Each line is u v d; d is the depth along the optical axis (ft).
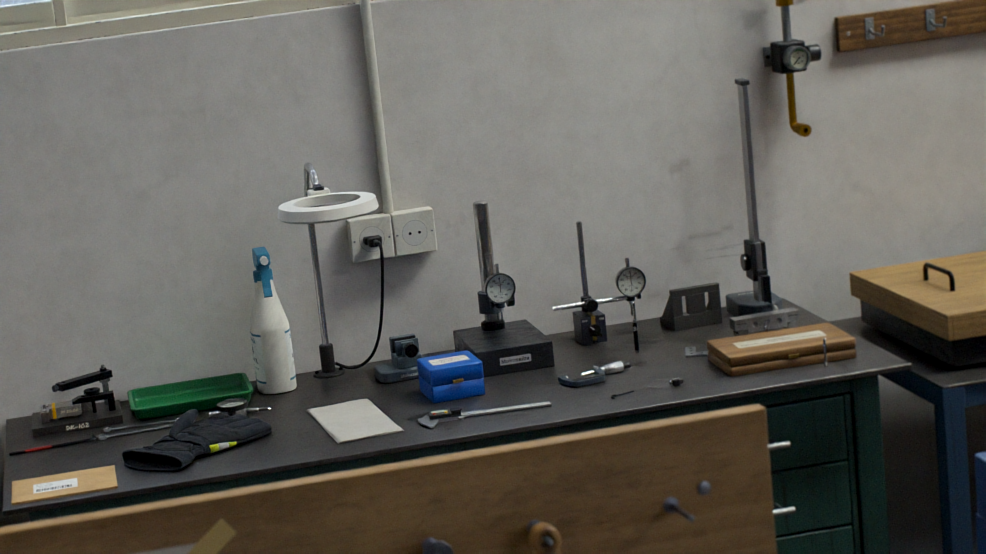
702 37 12.703
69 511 10.789
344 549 5.292
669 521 5.418
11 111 12.132
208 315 12.537
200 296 12.508
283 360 12.203
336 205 11.259
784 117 12.879
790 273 13.073
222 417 11.578
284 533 5.259
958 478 11.350
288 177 12.460
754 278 12.493
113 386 12.525
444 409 11.435
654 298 12.962
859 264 13.134
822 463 11.430
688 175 12.850
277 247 12.527
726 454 5.408
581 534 5.386
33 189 12.235
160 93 12.249
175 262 12.447
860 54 12.882
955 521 11.394
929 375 11.485
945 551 11.519
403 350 12.162
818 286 13.118
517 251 12.767
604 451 5.354
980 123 13.089
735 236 12.971
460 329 12.618
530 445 5.328
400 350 12.185
